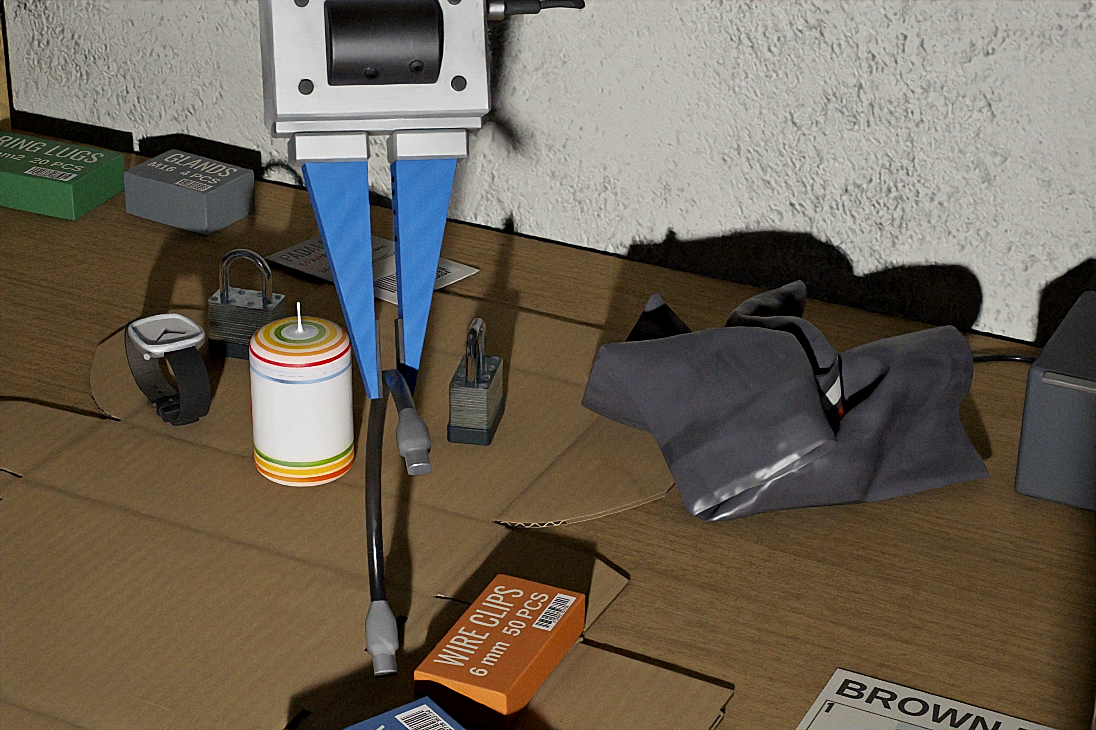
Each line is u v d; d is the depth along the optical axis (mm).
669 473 1213
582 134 1458
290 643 1065
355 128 931
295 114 912
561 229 1494
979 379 1323
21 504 1175
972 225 1362
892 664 1062
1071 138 1313
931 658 1067
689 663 1060
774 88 1385
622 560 1140
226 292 1321
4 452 1223
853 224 1397
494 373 1240
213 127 1590
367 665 1050
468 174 1510
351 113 917
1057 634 1086
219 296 1322
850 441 1168
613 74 1431
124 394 1285
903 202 1376
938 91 1338
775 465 1146
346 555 1135
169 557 1131
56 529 1153
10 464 1212
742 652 1069
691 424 1170
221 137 1591
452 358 1331
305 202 1543
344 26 902
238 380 1302
